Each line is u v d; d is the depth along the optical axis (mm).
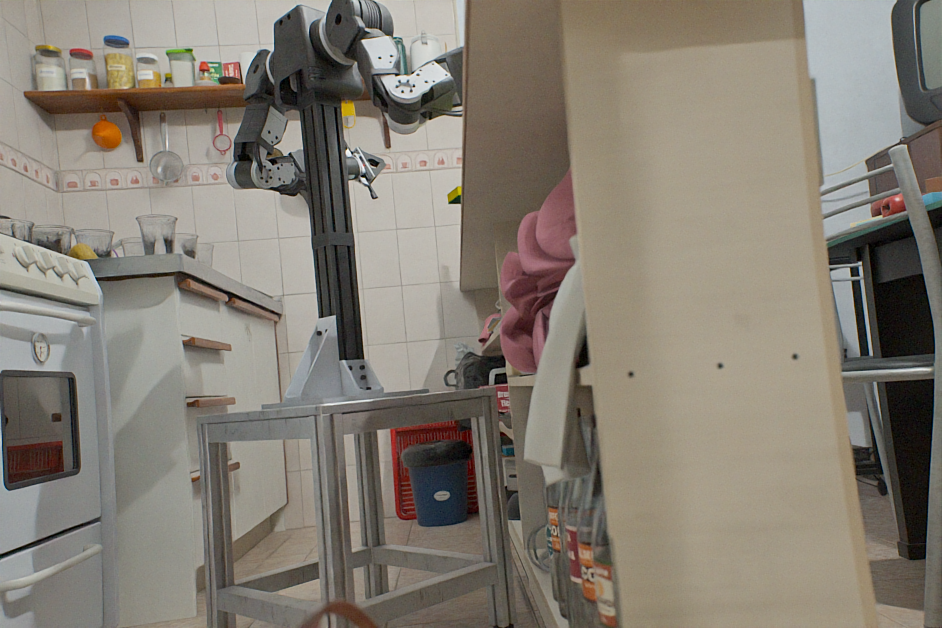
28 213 2934
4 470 1476
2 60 2903
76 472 1733
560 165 1454
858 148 3349
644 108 809
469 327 3222
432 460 2827
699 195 807
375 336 3200
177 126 3208
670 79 812
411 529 2850
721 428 794
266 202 3209
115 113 3199
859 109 3358
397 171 3244
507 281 1237
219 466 1625
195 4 3240
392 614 1382
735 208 808
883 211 1826
